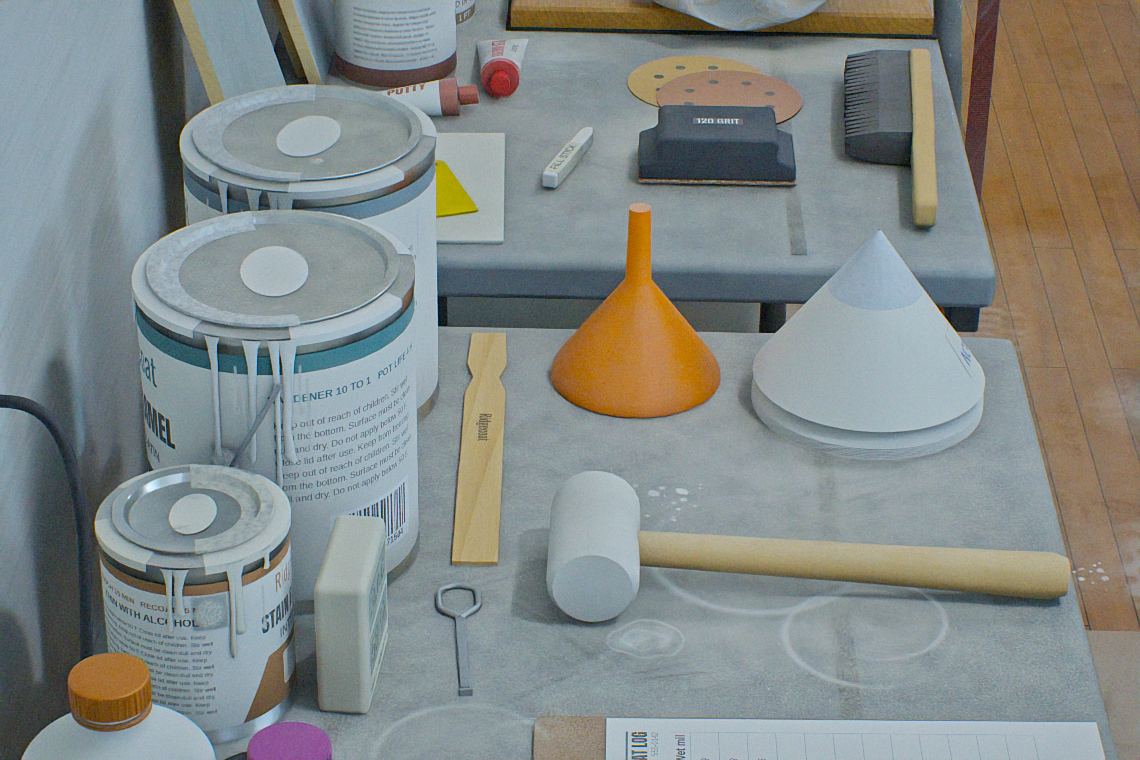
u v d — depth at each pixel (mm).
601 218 2134
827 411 1817
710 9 2449
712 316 3474
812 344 1834
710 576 1695
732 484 1791
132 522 1515
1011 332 3668
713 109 2213
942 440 1828
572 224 2124
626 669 1608
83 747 1272
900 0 2484
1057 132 4240
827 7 2467
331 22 2432
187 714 1525
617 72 2387
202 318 1566
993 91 4376
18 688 1661
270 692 1543
